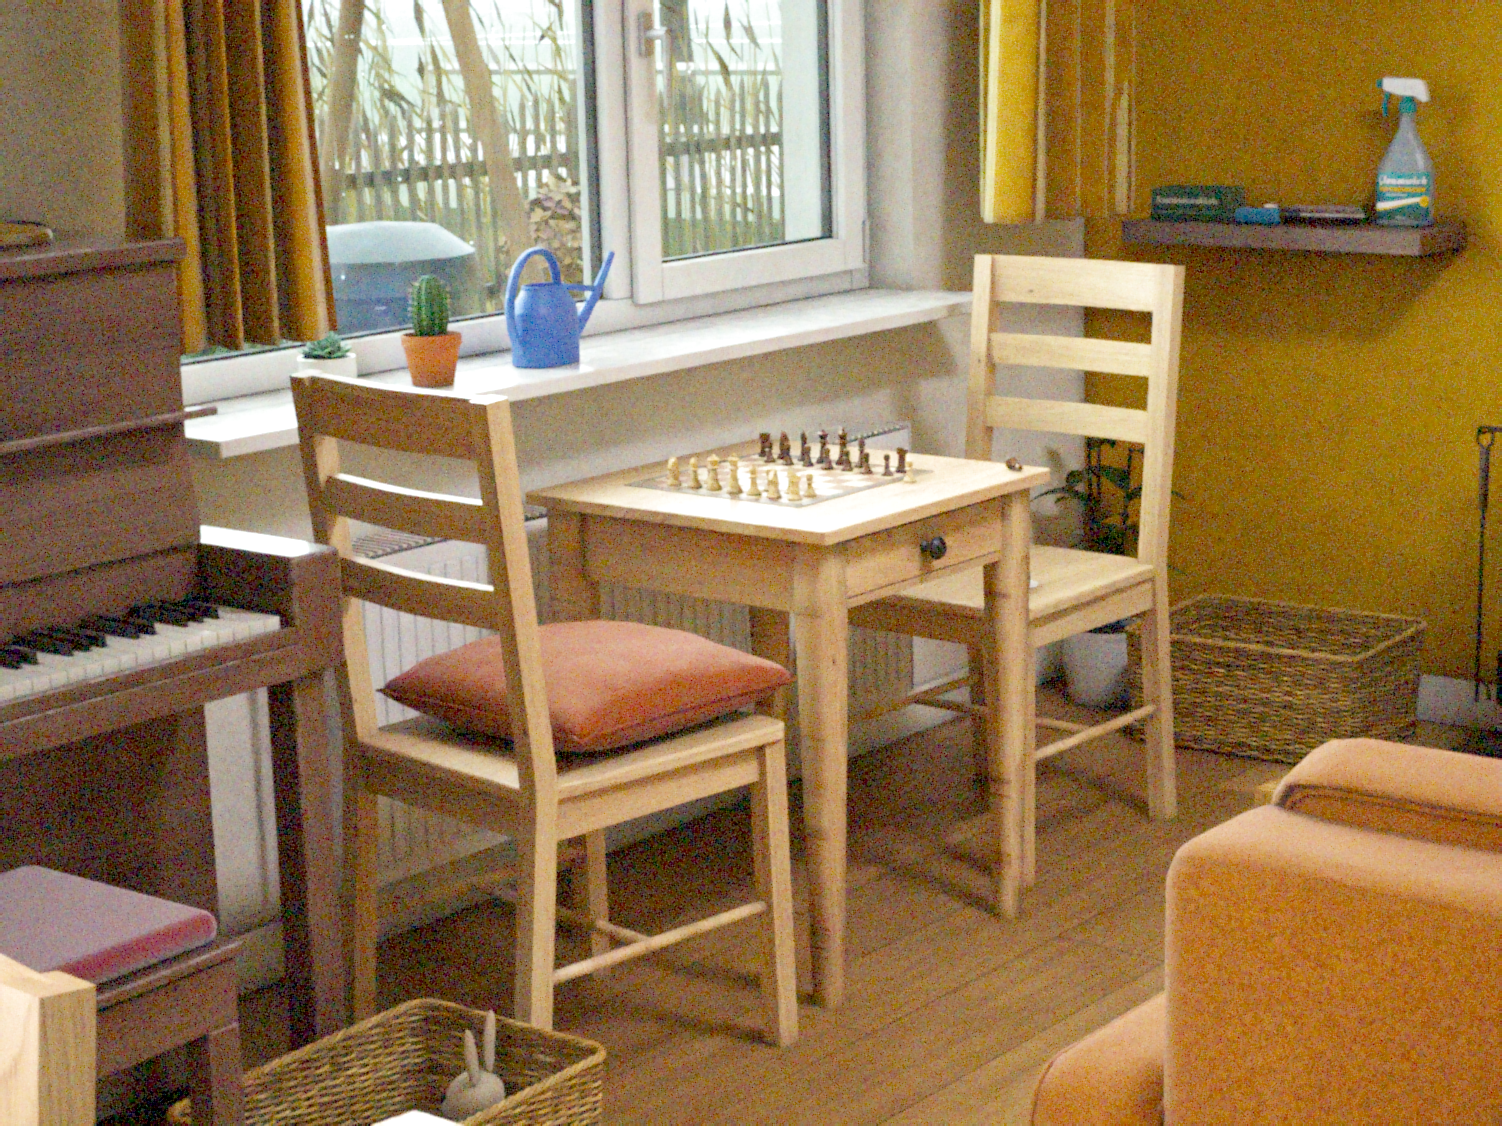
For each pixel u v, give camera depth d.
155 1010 2.752
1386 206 5.022
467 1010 3.371
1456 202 5.052
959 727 5.310
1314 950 1.965
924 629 4.425
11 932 2.771
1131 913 4.243
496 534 3.300
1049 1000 3.894
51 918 2.810
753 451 4.322
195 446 3.654
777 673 3.686
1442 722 5.249
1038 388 5.497
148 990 2.736
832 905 3.850
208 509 3.850
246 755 3.958
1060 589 4.415
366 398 3.411
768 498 3.918
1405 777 2.047
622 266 4.626
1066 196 4.967
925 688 5.282
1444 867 1.955
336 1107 3.309
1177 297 4.524
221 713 3.912
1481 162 5.007
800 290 5.016
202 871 3.493
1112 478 5.319
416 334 4.052
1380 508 5.262
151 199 3.419
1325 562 5.358
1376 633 5.210
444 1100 3.248
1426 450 5.180
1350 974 1.950
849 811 4.796
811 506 3.865
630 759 3.516
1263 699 5.314
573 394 4.418
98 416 3.283
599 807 3.473
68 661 3.016
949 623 4.389
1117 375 5.578
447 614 3.417
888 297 5.019
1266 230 5.082
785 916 3.720
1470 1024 1.898
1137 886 4.367
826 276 5.072
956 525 3.996
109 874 3.376
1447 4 4.992
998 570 4.114
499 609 3.337
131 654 3.042
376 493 3.457
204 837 3.490
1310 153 5.219
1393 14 5.062
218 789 3.923
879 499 3.904
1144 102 5.424
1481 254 5.040
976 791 4.894
